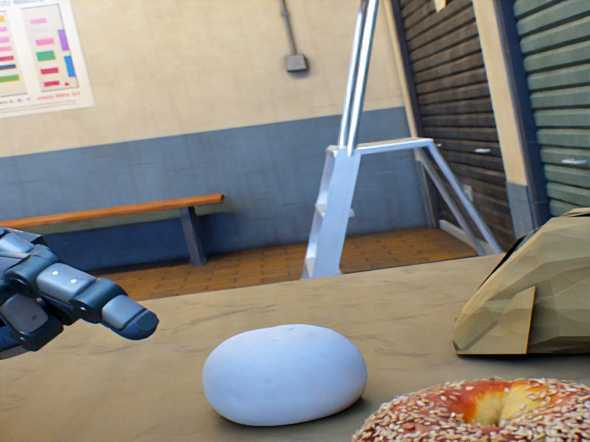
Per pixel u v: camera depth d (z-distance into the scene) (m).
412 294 0.658
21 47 5.777
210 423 0.425
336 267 2.615
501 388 0.335
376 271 0.771
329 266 2.614
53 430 0.445
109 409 0.468
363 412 0.413
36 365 0.586
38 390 0.523
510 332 0.452
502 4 3.295
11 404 0.501
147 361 0.559
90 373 0.547
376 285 0.709
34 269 0.379
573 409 0.302
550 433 0.281
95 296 0.370
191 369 0.527
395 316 0.595
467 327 0.473
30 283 0.376
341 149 2.596
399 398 0.334
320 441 0.383
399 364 0.483
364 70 2.568
